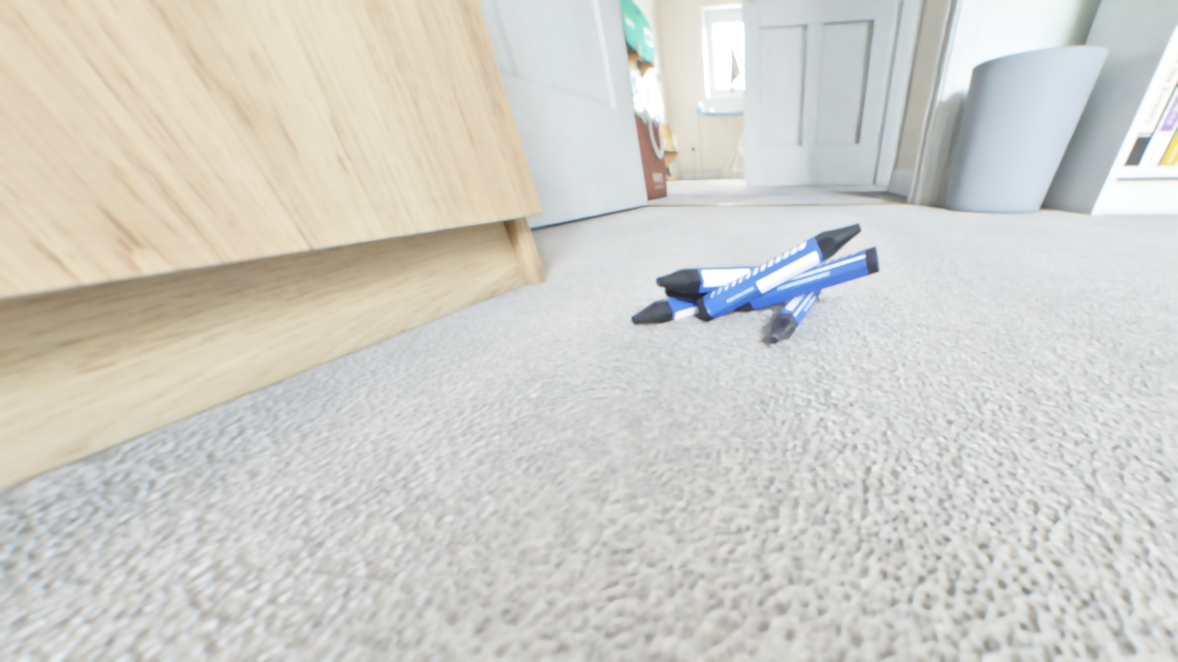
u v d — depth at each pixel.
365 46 0.202
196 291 0.171
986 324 0.256
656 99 5.411
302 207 0.182
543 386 0.191
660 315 0.258
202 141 0.151
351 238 0.202
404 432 0.159
